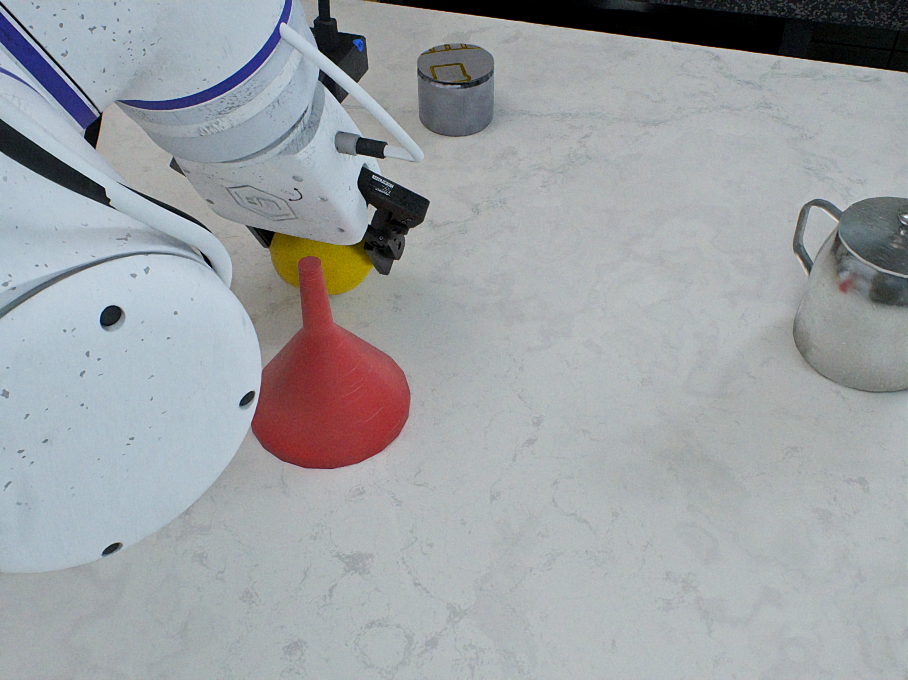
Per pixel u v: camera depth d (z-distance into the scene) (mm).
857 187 739
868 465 557
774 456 562
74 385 242
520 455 565
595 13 1623
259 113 450
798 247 632
